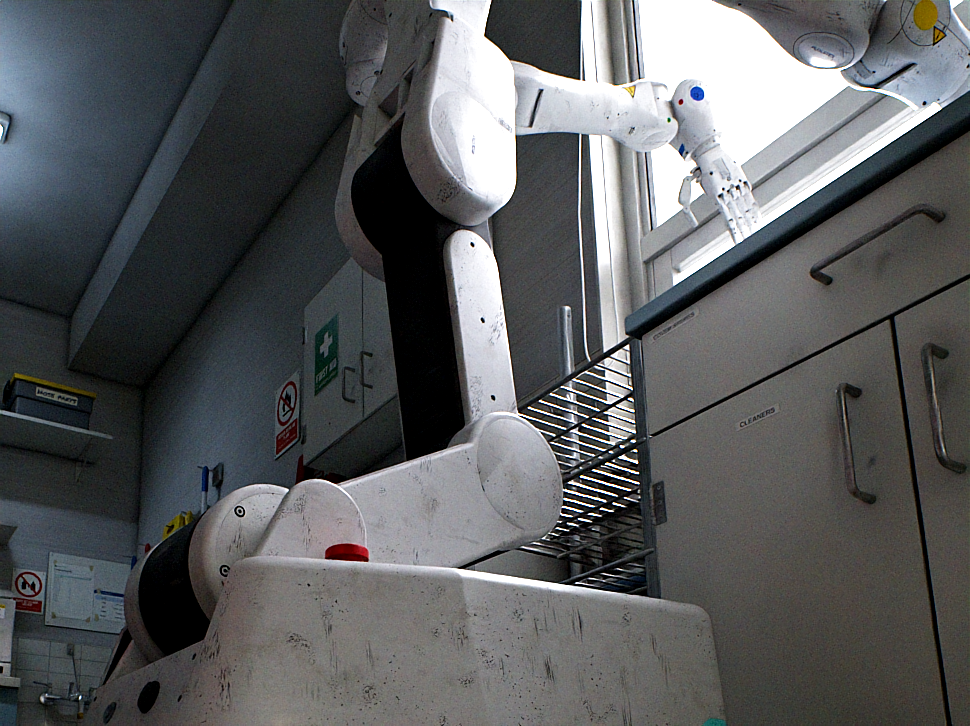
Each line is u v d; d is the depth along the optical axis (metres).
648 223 2.119
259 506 0.862
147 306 4.411
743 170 1.886
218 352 4.193
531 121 1.636
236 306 4.056
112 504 4.953
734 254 1.209
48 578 4.696
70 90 3.555
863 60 1.039
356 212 1.212
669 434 1.291
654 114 1.690
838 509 1.063
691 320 1.279
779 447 1.138
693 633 0.928
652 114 1.689
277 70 3.110
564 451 2.020
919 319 1.005
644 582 1.498
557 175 2.247
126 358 4.859
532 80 1.572
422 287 1.158
